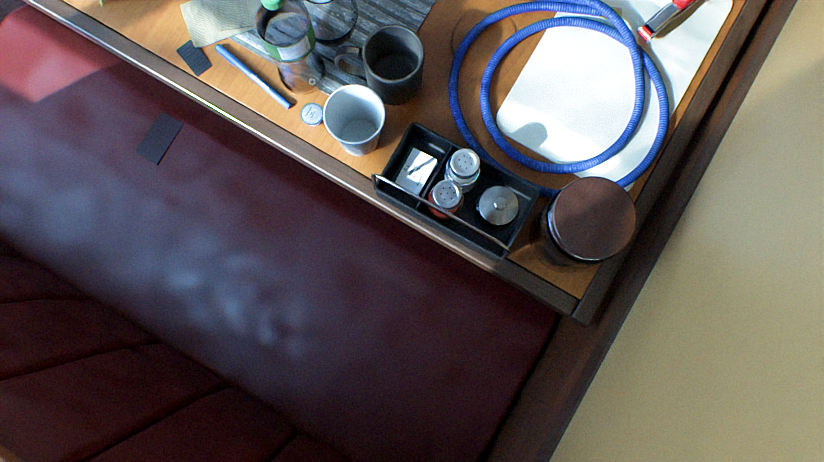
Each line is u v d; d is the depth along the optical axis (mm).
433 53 1040
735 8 1049
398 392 1256
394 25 941
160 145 1320
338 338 1270
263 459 1007
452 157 917
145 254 1298
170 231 1302
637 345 780
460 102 1028
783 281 530
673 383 623
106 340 1093
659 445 578
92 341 1059
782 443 416
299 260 1289
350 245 1291
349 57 1037
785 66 834
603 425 739
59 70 1346
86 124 1332
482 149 1004
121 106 1334
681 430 555
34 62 1350
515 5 1038
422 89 1032
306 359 1267
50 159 1325
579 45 1038
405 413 1251
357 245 1290
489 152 1016
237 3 1047
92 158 1323
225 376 1268
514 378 1254
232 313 1281
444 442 1243
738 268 627
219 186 1310
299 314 1277
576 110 1022
